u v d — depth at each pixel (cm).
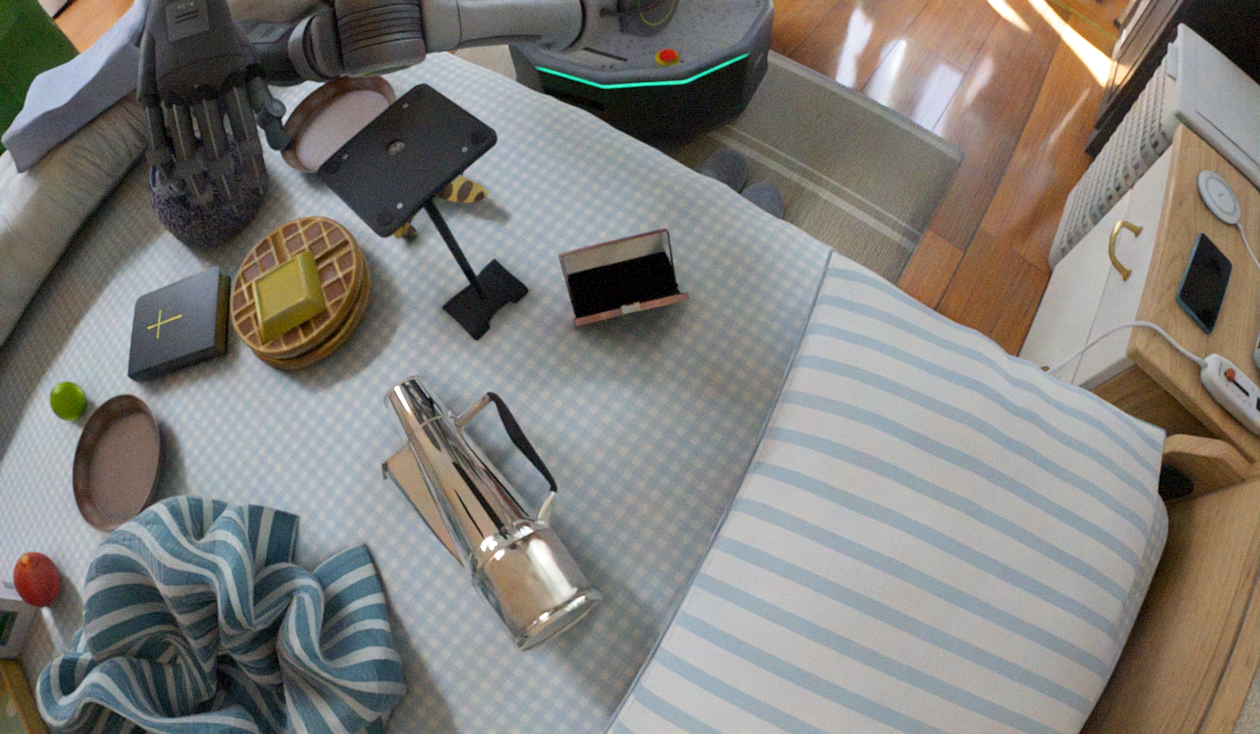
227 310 69.4
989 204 124.4
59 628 58.7
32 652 57.8
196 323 66.2
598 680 53.9
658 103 115.1
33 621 59.1
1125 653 53.8
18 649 57.5
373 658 50.8
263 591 52.6
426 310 66.7
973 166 127.7
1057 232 119.4
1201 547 50.2
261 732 51.8
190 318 66.6
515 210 69.7
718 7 113.2
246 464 63.3
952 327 52.7
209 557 48.1
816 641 42.4
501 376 63.5
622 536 57.9
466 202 70.8
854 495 46.1
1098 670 39.3
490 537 50.6
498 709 53.9
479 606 56.9
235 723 47.8
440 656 55.7
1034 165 127.0
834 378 50.6
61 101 67.8
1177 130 65.5
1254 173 61.5
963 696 39.1
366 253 69.9
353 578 57.7
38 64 122.8
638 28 63.6
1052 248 117.9
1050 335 91.2
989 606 41.1
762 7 112.5
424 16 47.0
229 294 70.1
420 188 40.4
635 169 70.3
